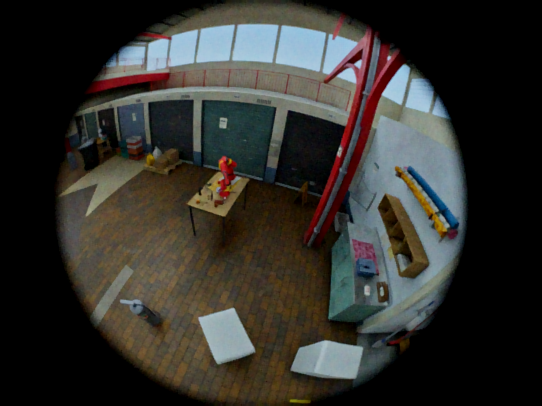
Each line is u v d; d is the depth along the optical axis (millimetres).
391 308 1458
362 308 1688
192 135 4753
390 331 1785
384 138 2821
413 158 1788
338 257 2717
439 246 1042
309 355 1325
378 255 2229
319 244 3370
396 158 2308
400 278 1549
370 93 1481
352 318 1934
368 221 3037
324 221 3017
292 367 1477
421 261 1141
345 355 1091
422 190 1346
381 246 2300
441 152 1159
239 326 1339
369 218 3025
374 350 1616
